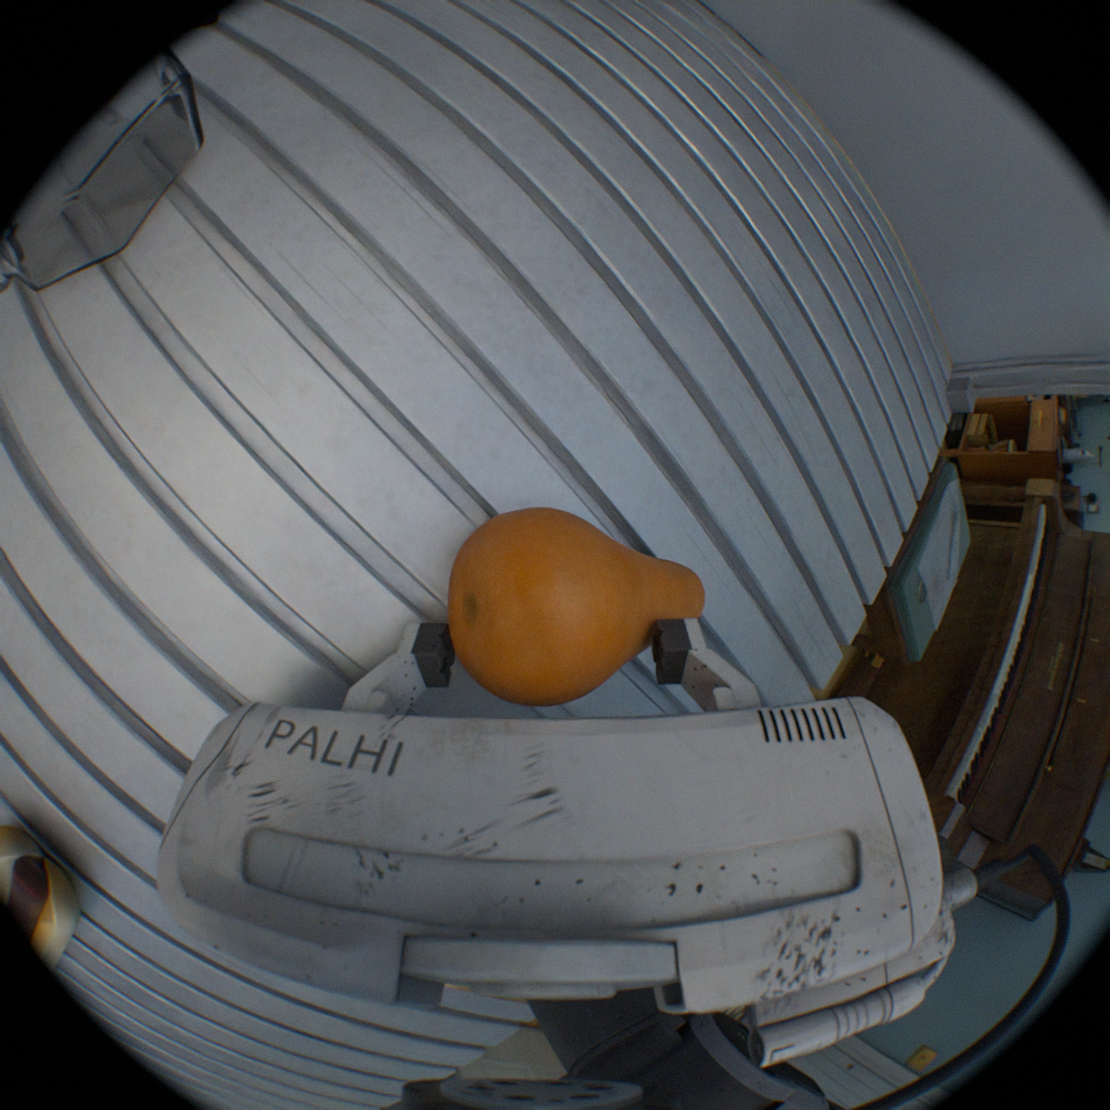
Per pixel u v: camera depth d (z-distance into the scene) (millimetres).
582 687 139
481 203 161
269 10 76
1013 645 1012
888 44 127
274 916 64
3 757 86
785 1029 56
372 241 148
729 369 226
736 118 216
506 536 135
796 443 254
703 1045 103
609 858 84
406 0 112
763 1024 59
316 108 120
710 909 75
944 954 58
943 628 1470
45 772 101
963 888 70
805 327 250
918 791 86
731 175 216
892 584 995
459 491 187
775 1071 85
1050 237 166
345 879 80
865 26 123
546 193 173
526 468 186
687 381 222
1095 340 191
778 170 235
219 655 142
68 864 103
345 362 156
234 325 130
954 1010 609
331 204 139
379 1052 181
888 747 97
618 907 77
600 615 130
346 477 157
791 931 66
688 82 195
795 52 199
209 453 134
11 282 64
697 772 99
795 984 58
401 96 135
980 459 1732
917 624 1043
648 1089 55
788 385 246
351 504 159
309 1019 161
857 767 95
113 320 105
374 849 86
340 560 159
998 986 547
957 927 870
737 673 133
